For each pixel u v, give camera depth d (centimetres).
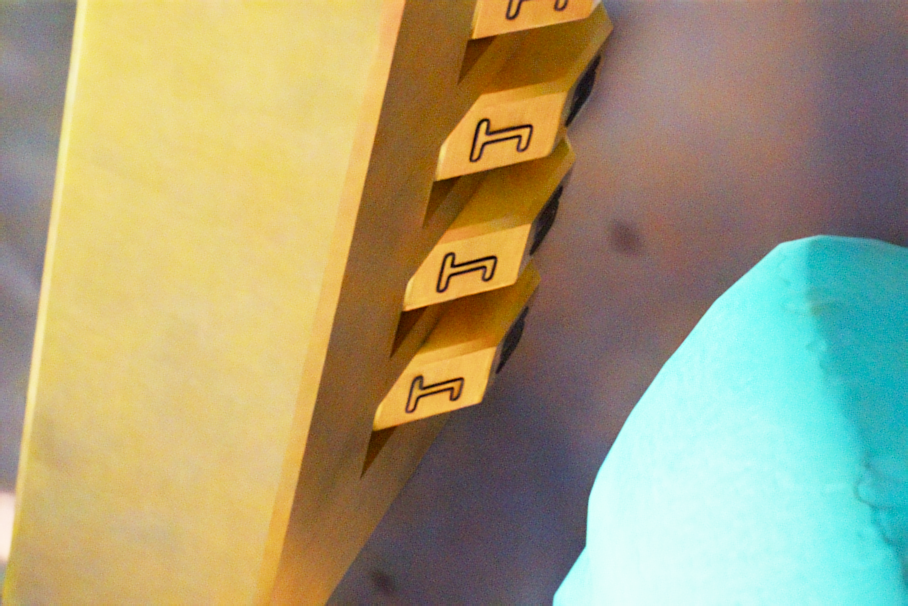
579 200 13.8
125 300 11.0
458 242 12.2
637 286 13.8
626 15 13.0
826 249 6.1
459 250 12.2
